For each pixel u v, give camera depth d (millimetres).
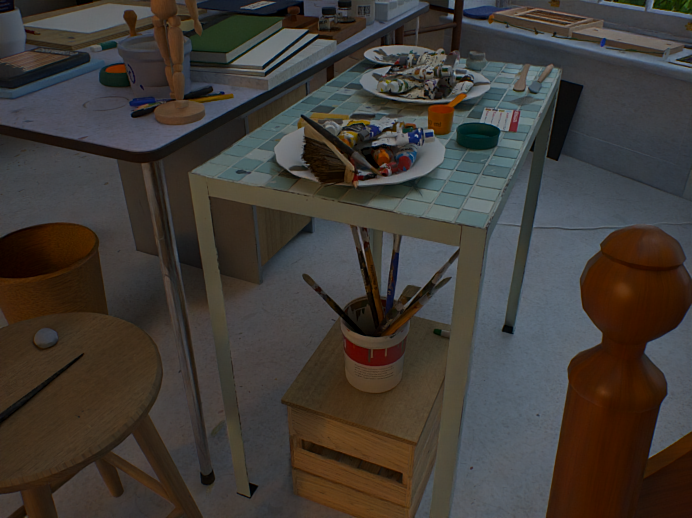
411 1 1632
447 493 985
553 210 2255
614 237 245
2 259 1512
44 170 2572
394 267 1091
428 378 1126
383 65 1330
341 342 1213
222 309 977
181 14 1481
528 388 1485
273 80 1060
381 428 1026
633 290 235
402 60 1177
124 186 1897
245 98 1014
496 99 1132
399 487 1092
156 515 1197
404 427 1028
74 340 913
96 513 1201
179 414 1418
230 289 1839
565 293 1816
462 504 1215
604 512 274
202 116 930
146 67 967
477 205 777
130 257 1993
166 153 853
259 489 1246
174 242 1020
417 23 1796
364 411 1058
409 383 1115
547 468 1287
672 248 235
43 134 888
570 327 1682
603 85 2446
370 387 1086
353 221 792
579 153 2628
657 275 234
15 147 2786
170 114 908
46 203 2318
